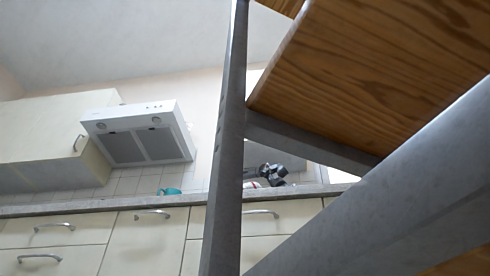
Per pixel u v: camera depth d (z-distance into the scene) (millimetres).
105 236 1201
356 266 90
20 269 1162
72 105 2341
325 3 252
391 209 81
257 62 2932
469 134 68
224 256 215
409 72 297
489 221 71
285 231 1097
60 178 2109
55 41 2839
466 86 306
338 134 358
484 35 268
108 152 2131
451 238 77
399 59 287
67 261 1154
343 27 266
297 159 1905
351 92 315
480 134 66
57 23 2715
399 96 317
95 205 1282
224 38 2775
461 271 90
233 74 360
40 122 2255
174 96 2771
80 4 2591
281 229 1105
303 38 275
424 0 249
